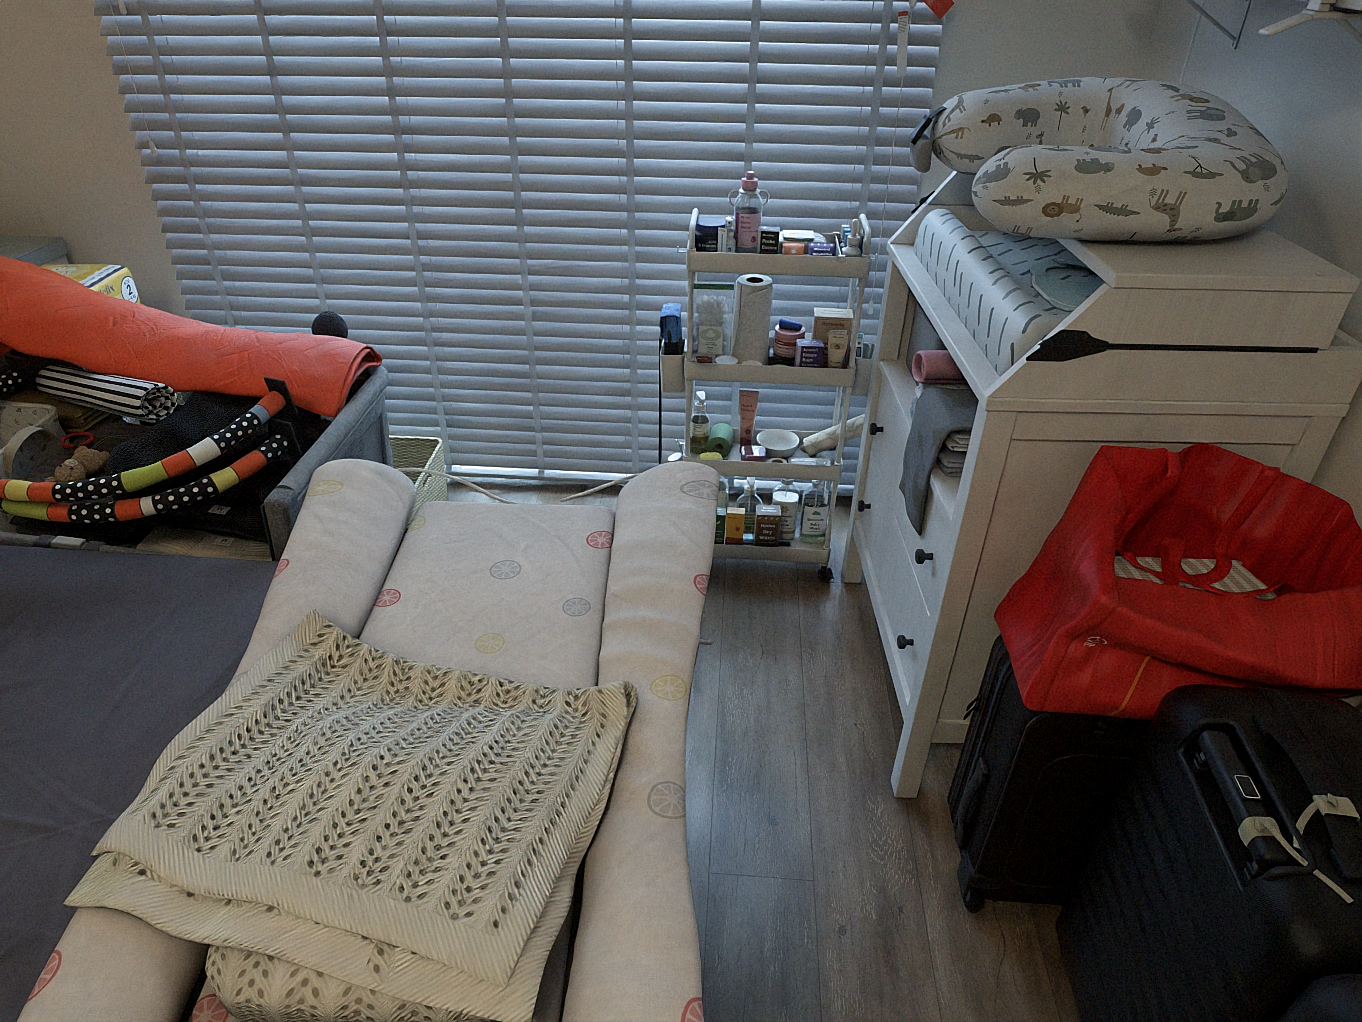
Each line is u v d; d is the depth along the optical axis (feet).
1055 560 4.212
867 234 5.916
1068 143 4.829
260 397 5.772
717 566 7.714
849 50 6.435
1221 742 3.306
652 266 7.493
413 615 3.684
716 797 5.680
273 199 7.379
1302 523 4.122
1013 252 5.364
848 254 5.995
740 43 6.492
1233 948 2.988
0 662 4.118
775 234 5.958
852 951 4.827
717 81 6.579
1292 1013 2.376
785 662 6.722
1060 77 6.539
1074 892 4.430
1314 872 2.833
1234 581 4.089
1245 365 3.918
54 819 3.382
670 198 7.165
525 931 2.320
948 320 4.812
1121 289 3.727
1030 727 4.118
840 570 7.679
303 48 6.704
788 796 5.690
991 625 4.880
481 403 8.326
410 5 6.483
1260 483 4.063
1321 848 2.916
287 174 7.290
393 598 3.780
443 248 7.527
